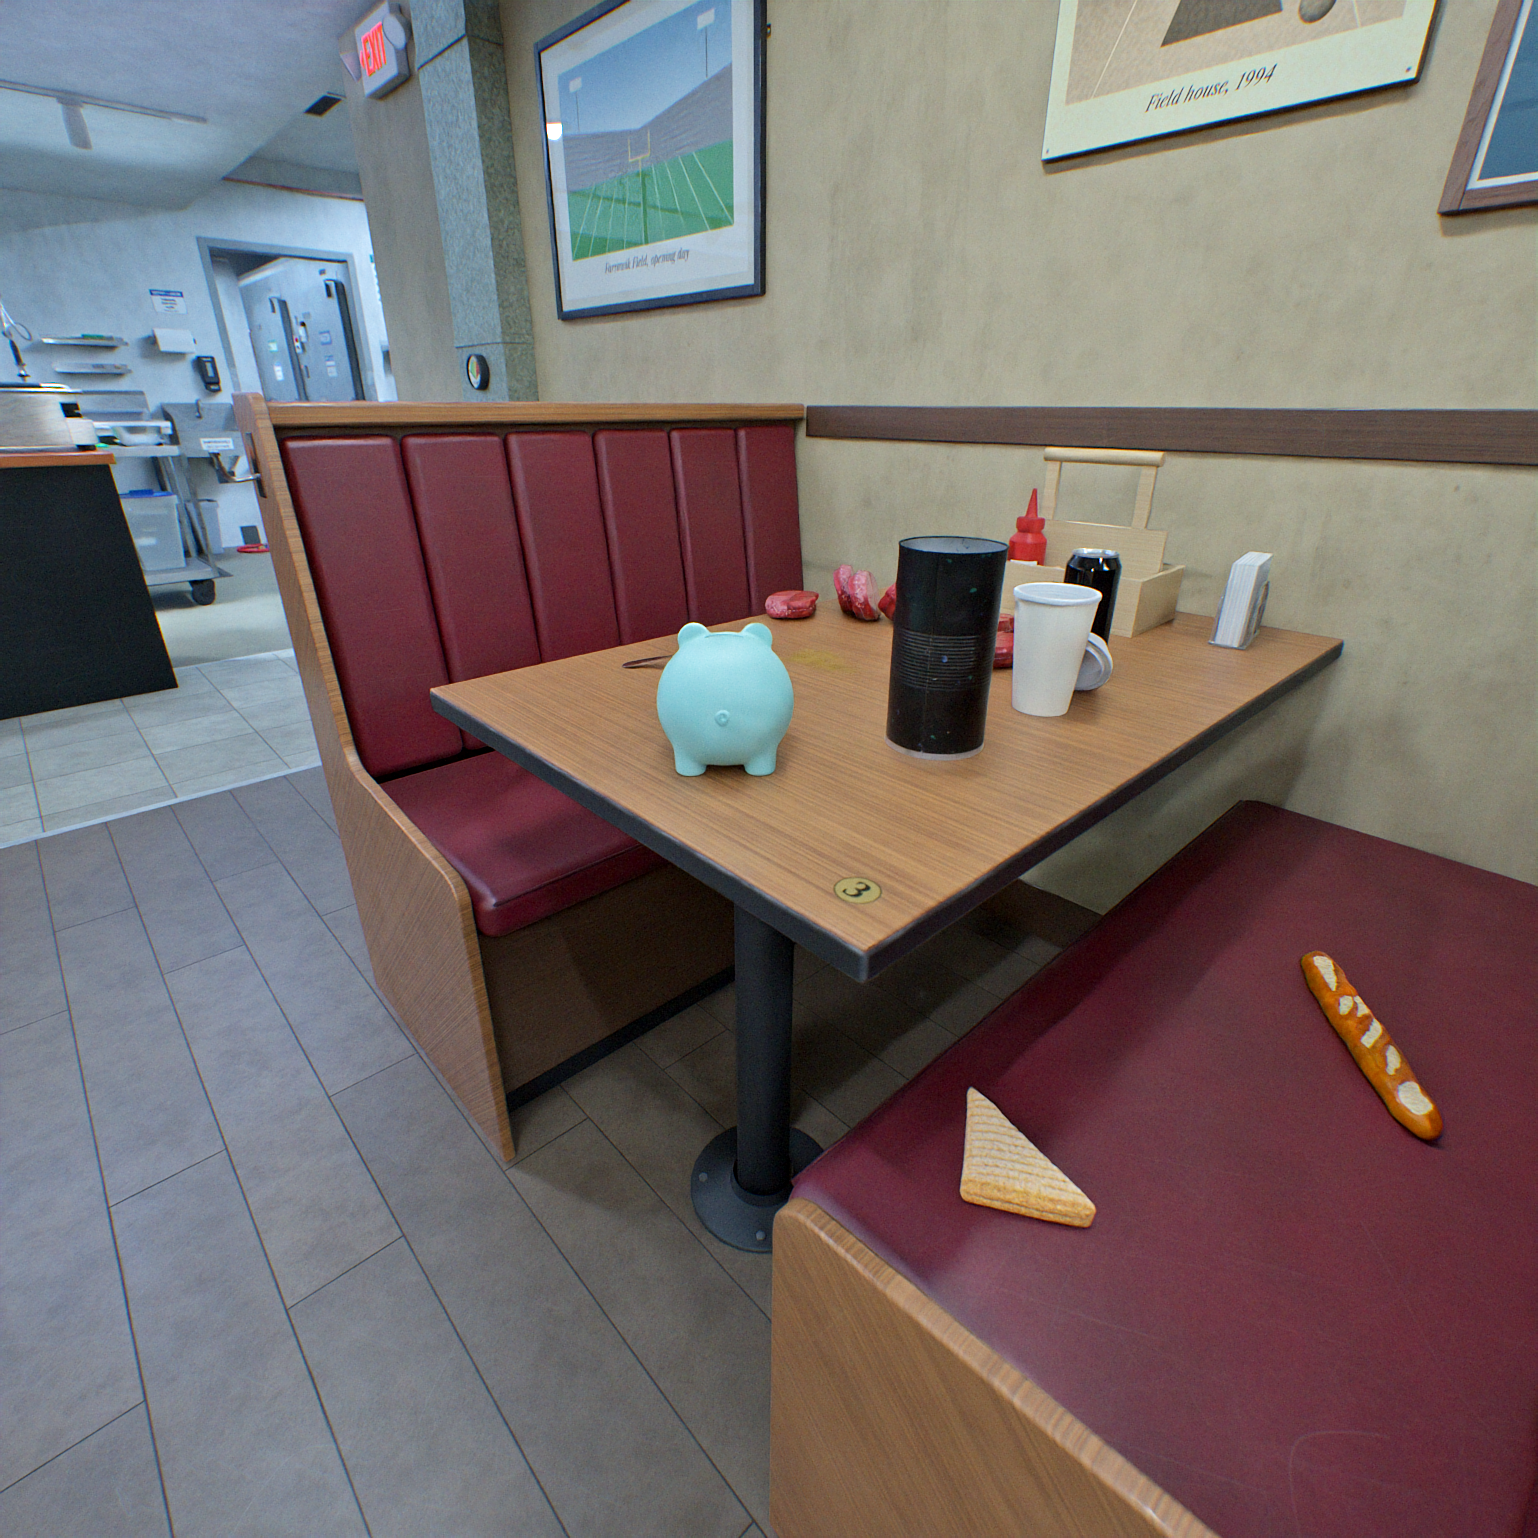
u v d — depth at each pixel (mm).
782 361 1839
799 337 1784
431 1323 1017
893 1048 1452
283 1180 1203
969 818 674
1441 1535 461
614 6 1889
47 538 2866
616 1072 1398
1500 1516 468
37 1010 1537
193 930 1770
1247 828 1227
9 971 1642
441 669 1391
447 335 2984
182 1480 868
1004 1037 821
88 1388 949
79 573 2954
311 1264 1086
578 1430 911
